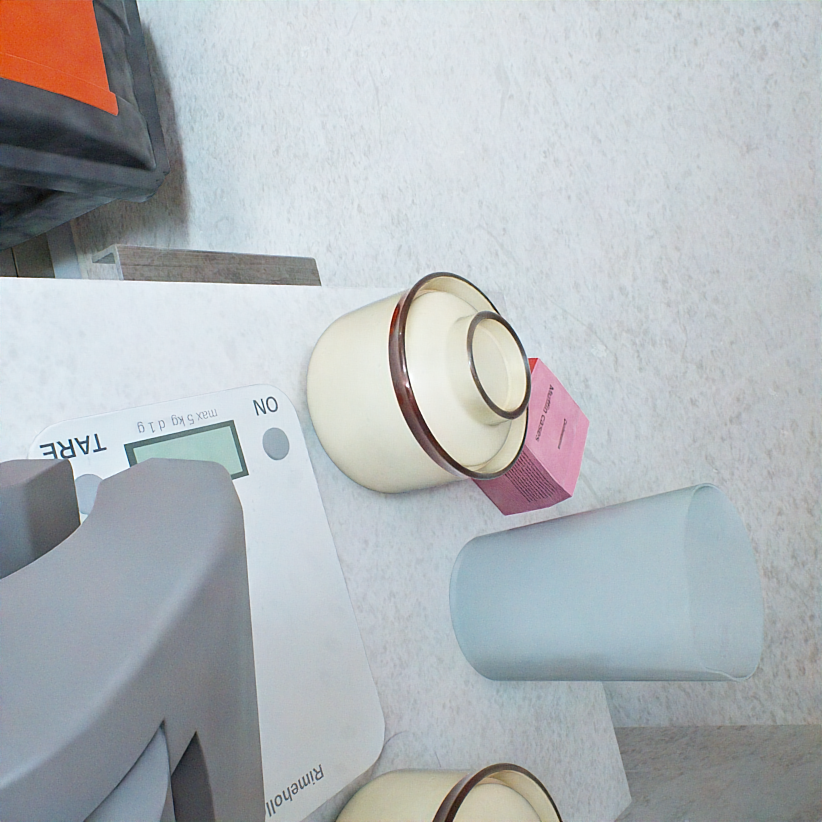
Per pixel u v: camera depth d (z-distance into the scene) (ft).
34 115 2.821
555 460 2.080
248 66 3.747
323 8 3.484
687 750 2.663
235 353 1.652
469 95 3.134
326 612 1.591
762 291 2.613
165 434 1.411
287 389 1.735
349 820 1.488
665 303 2.786
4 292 1.323
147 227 4.223
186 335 1.572
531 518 2.318
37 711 0.329
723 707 2.789
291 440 1.623
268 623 1.484
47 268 4.631
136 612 0.389
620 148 2.828
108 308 1.459
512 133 3.048
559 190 2.964
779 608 2.662
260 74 3.711
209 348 1.606
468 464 1.675
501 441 1.736
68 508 0.633
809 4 2.473
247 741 0.513
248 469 1.528
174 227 4.110
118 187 3.294
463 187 3.181
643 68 2.762
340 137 3.490
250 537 1.496
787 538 2.632
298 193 3.644
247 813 0.514
